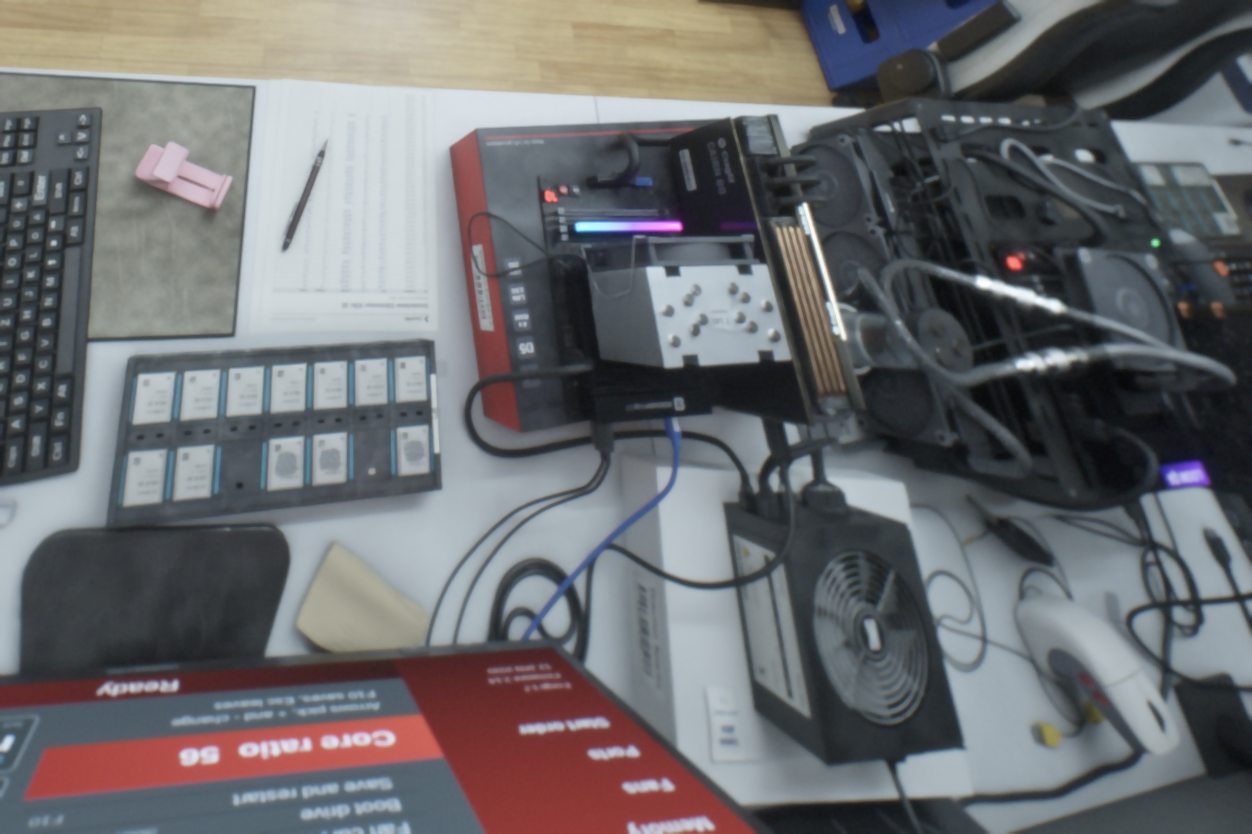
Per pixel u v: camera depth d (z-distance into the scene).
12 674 0.488
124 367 0.654
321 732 0.425
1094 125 0.930
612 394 0.630
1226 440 0.688
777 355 0.556
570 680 0.503
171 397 0.618
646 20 1.952
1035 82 1.239
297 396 0.642
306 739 0.417
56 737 0.411
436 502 0.669
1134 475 0.640
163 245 0.708
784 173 0.678
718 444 0.693
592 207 0.740
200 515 0.583
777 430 0.604
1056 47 1.194
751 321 0.560
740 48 1.996
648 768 0.399
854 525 0.614
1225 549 0.856
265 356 0.652
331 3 1.713
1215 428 0.696
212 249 0.719
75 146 0.712
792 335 0.614
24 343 0.628
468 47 1.758
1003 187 0.814
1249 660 0.809
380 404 0.659
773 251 0.631
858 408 0.572
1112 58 1.300
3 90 0.737
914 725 0.555
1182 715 0.760
